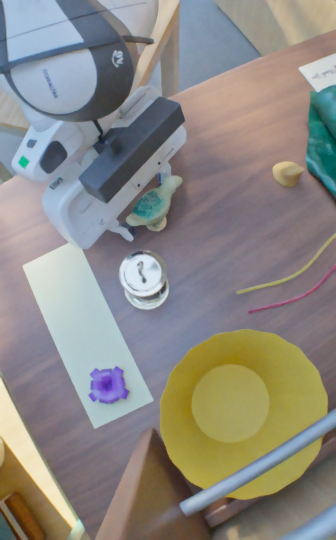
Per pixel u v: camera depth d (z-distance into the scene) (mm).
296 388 451
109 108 289
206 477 406
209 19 1607
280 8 1251
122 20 258
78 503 483
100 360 524
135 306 531
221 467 437
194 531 342
